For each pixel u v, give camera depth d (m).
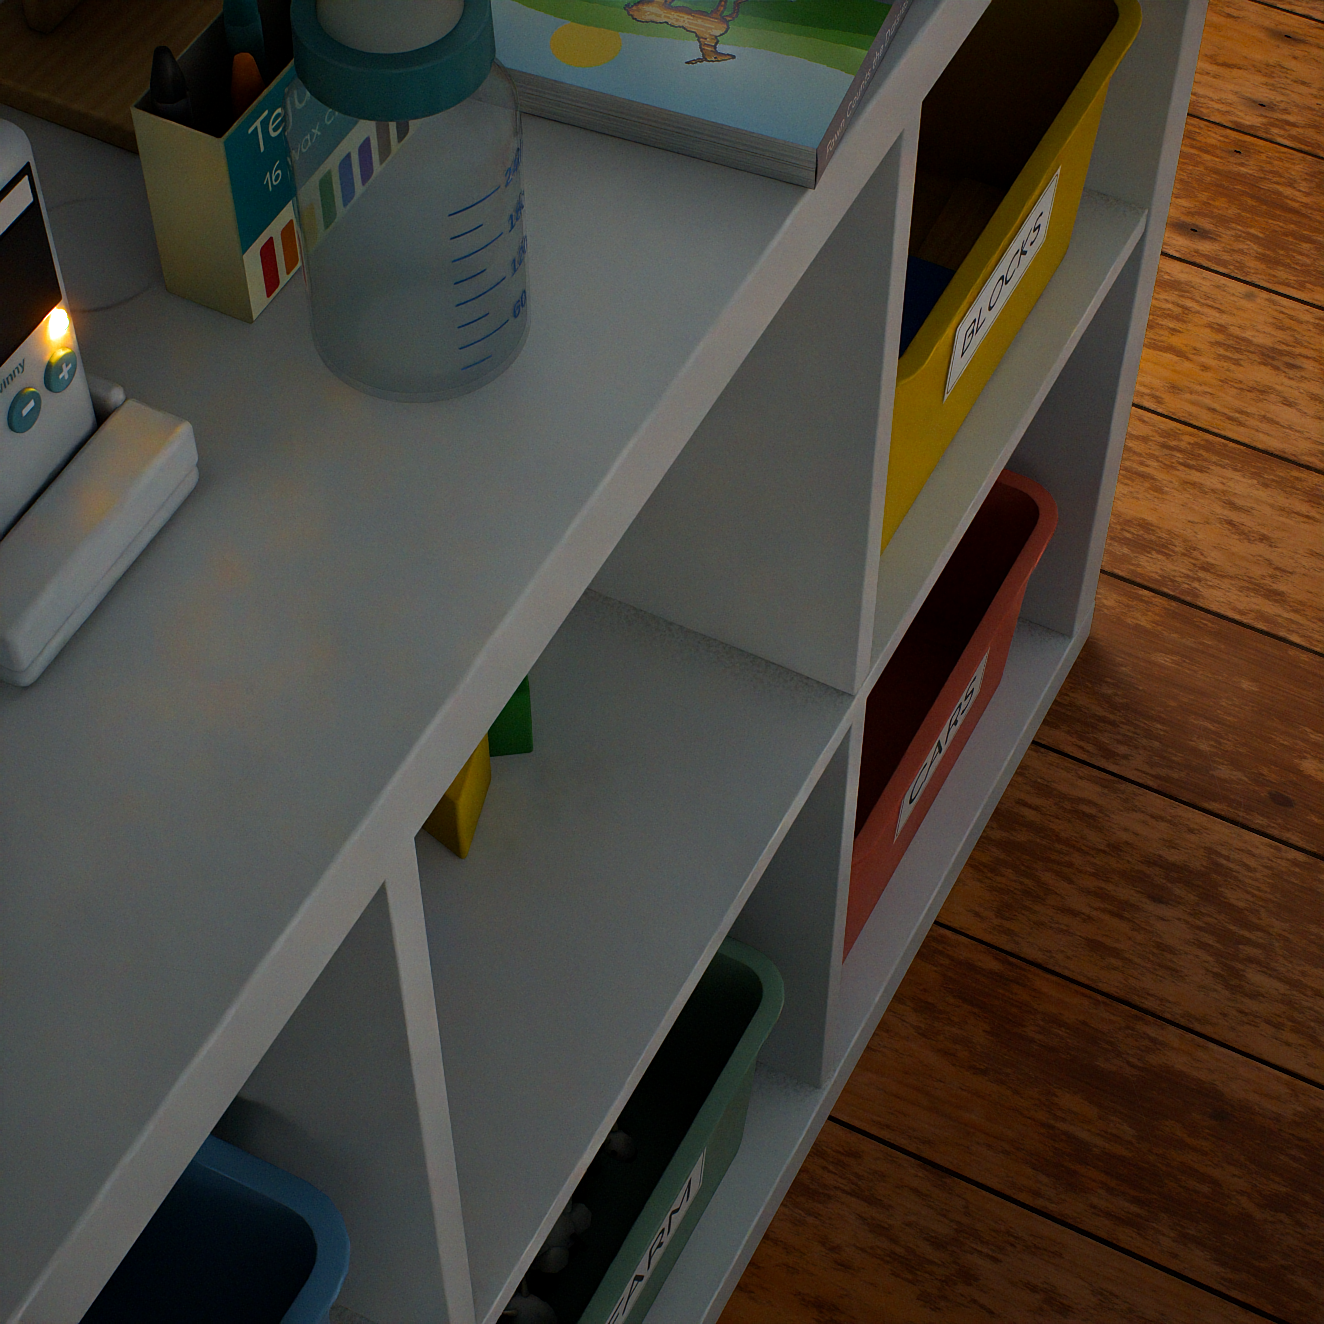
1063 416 1.588
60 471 0.797
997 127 1.405
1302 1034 1.598
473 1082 1.134
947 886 1.640
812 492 1.162
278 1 0.873
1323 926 1.642
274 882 0.744
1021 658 1.718
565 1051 1.143
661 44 0.922
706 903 1.186
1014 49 1.367
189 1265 1.014
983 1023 1.603
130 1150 0.696
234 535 0.817
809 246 0.926
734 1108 1.436
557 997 1.158
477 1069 1.138
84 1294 0.700
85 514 0.782
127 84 0.919
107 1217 0.695
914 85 0.967
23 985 0.724
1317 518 1.835
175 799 0.760
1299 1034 1.598
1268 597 1.794
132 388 0.853
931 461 1.314
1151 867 1.668
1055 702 1.743
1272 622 1.781
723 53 0.920
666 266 0.885
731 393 1.140
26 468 0.780
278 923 0.736
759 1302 1.498
